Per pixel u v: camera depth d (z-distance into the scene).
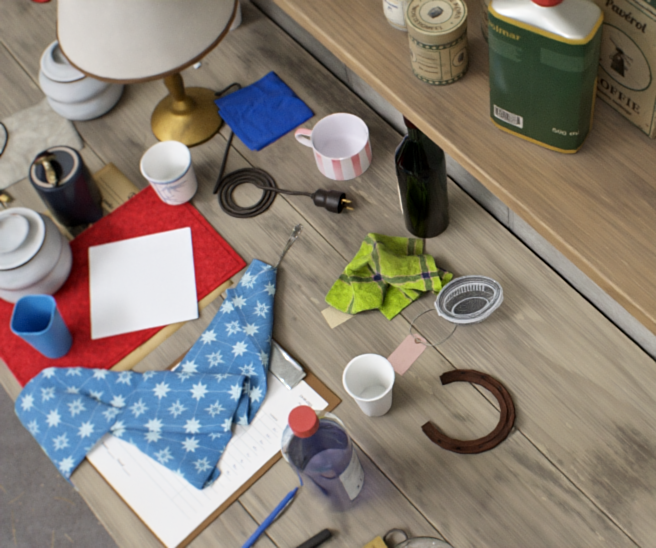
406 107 1.006
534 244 1.617
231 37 1.848
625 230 0.934
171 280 1.585
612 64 0.954
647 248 0.925
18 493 2.287
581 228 0.935
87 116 1.726
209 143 1.727
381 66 1.030
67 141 1.726
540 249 1.612
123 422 1.442
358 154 1.651
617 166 0.970
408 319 1.562
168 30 1.430
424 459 1.450
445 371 1.519
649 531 1.400
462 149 0.978
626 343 1.544
